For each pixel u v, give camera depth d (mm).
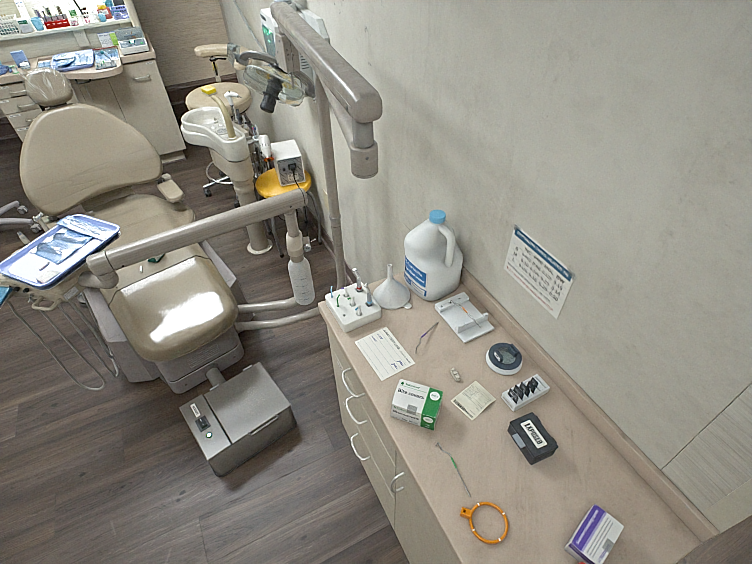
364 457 1629
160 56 4292
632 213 772
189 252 2009
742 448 732
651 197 730
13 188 3501
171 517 1725
